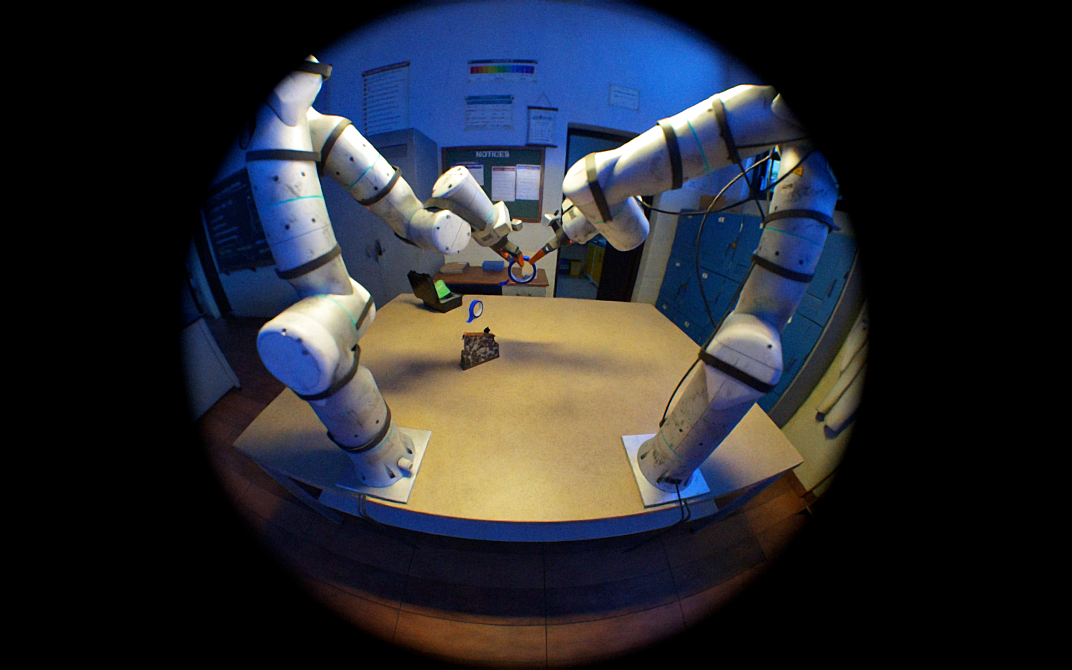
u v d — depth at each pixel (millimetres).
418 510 378
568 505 410
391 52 1097
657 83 1251
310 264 254
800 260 206
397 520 676
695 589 530
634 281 2344
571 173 367
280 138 164
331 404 286
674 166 255
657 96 1314
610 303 1471
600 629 469
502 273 1906
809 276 205
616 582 632
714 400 303
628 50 1120
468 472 469
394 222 438
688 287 1741
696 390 344
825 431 688
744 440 512
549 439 562
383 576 593
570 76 1291
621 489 437
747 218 1074
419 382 726
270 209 194
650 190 307
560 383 761
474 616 520
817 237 179
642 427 593
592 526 709
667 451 405
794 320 806
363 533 733
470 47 1149
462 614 521
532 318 1208
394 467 418
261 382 1428
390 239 1553
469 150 1604
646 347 988
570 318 1229
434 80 1286
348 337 301
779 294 242
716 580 534
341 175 306
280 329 203
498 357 880
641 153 272
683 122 217
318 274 272
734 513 794
